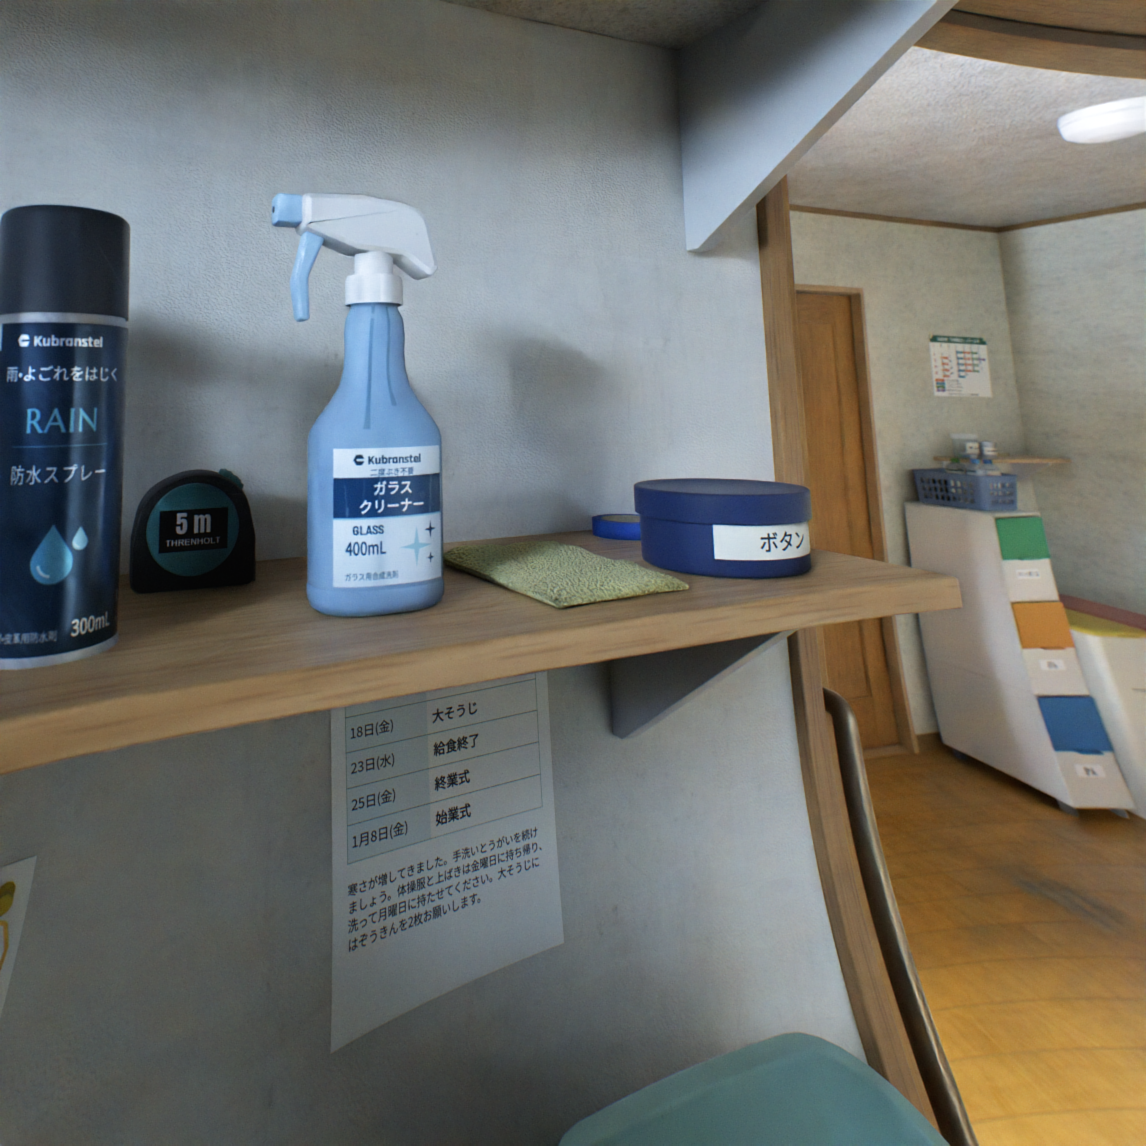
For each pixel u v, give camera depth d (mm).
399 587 419
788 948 717
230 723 323
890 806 3245
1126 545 4030
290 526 583
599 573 471
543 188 712
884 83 2383
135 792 523
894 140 2912
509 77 711
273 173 610
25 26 550
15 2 549
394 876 584
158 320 562
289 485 587
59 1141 501
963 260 4320
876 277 4029
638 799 677
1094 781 3482
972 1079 2272
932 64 2261
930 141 2934
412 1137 575
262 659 351
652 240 756
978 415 4211
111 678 330
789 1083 607
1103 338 4079
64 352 366
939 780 3492
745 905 706
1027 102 2591
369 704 591
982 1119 2200
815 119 649
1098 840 3324
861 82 620
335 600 413
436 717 611
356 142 642
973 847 3088
